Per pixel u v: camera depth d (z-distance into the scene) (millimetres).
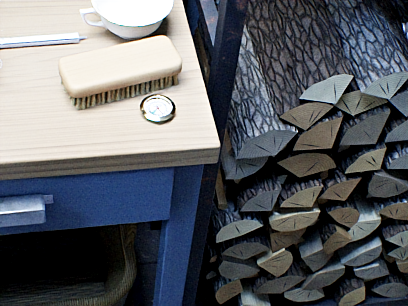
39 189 1000
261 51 1320
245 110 1284
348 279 1706
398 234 1553
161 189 1048
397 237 1561
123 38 1095
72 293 1654
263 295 1696
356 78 1241
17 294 1638
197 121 1012
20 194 1000
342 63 1208
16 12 1105
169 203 1074
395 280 1729
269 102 1283
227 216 1434
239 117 1284
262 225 1448
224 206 1437
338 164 1423
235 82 1323
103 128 987
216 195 1441
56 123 983
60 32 1089
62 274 1672
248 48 1356
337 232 1505
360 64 1242
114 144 972
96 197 1034
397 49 1243
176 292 1282
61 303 1368
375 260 1657
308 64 1221
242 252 1502
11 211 983
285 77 1268
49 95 1012
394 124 1322
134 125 995
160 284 1259
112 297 1389
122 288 1401
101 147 967
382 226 1574
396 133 1330
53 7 1120
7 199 994
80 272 1679
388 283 1722
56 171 966
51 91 1017
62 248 1652
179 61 1017
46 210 1034
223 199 1438
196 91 1046
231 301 1840
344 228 1536
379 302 1764
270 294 1863
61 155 952
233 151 1319
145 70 999
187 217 1134
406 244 1588
